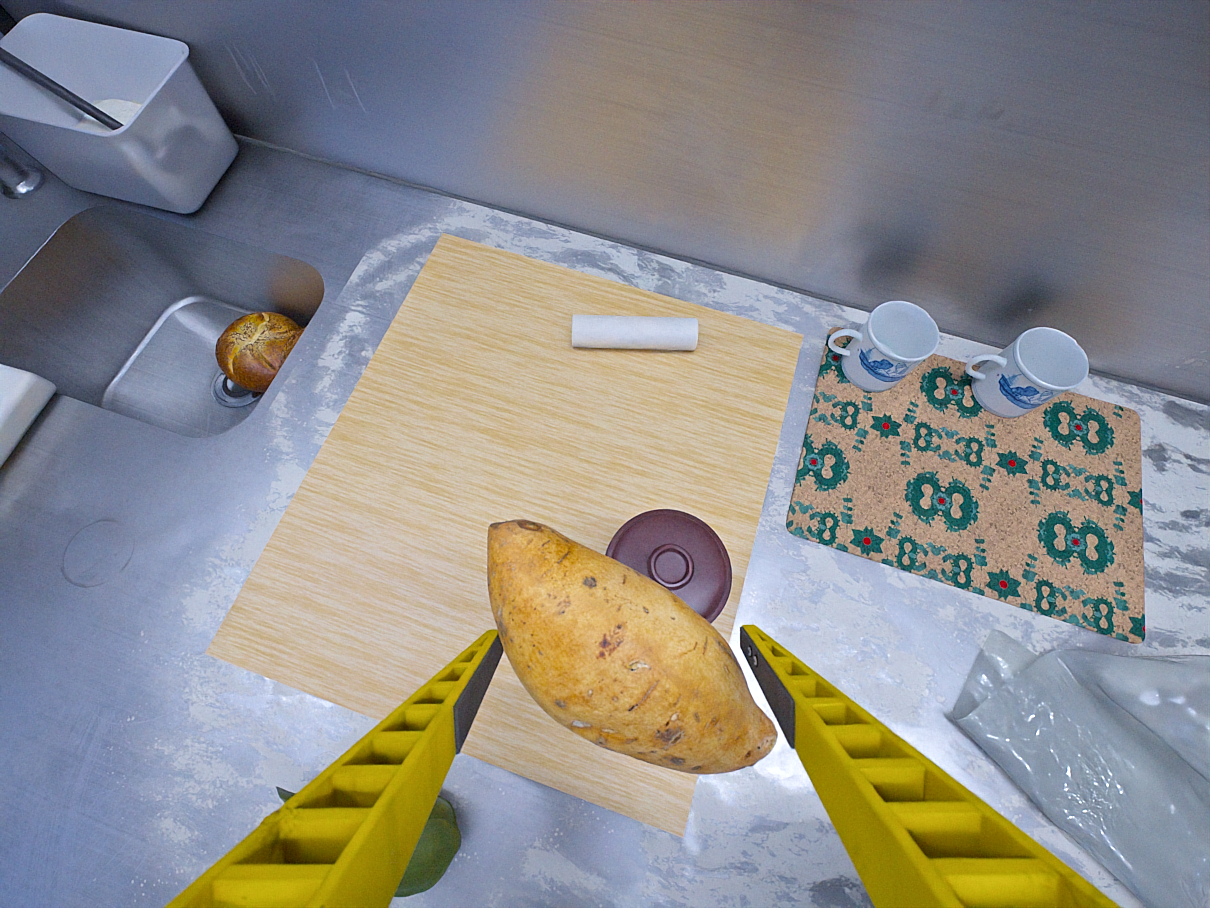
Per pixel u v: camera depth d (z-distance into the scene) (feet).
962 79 1.176
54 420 1.677
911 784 0.316
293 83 1.784
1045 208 1.366
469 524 1.573
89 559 1.528
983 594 1.519
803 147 1.425
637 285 1.889
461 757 1.366
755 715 0.546
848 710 0.391
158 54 1.823
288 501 1.594
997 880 0.237
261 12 1.583
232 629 1.461
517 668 0.505
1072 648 1.481
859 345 1.642
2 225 1.942
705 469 1.644
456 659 0.497
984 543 1.571
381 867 0.283
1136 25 1.011
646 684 0.485
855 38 1.172
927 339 1.615
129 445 1.651
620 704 0.482
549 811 1.328
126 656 1.439
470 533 1.563
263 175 2.044
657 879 1.281
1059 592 1.524
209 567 1.525
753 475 1.639
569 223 1.955
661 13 1.249
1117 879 1.295
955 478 1.641
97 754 1.357
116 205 1.982
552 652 0.479
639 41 1.319
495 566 0.516
